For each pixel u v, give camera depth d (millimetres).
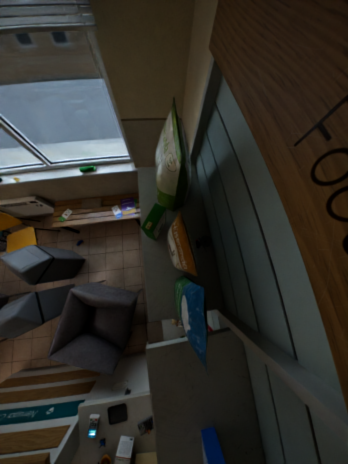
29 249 1210
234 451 293
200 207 600
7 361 1420
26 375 1294
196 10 427
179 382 331
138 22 458
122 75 617
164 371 335
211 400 324
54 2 362
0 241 1808
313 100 111
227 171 369
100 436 829
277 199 218
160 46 535
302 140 128
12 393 1056
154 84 676
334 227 111
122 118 831
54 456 635
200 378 338
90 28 434
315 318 171
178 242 327
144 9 428
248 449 296
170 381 330
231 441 299
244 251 334
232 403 326
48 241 1893
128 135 959
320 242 124
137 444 837
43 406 937
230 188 366
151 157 1216
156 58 573
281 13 119
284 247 215
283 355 221
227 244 424
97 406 883
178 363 344
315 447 169
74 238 1948
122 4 409
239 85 205
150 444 844
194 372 341
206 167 519
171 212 579
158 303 473
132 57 557
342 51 84
